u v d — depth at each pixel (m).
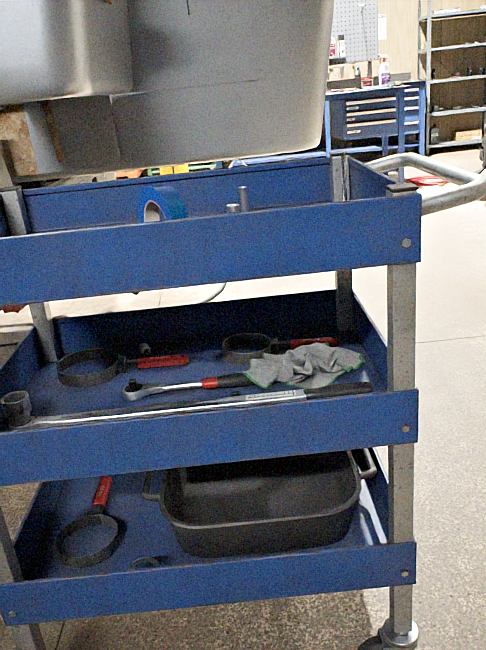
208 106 1.855
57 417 0.977
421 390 1.986
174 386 1.047
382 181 0.864
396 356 0.795
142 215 0.814
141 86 1.802
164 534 1.109
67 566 1.049
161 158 1.923
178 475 1.205
